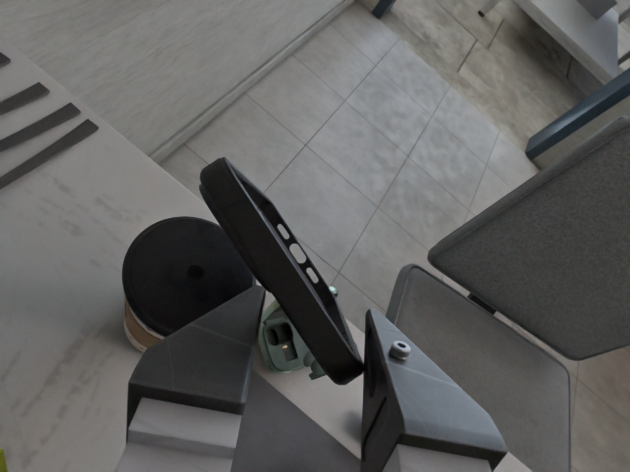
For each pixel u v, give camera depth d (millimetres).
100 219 388
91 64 656
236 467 350
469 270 898
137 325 293
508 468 475
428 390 123
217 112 1425
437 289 925
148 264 276
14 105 392
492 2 2681
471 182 1951
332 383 423
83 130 413
